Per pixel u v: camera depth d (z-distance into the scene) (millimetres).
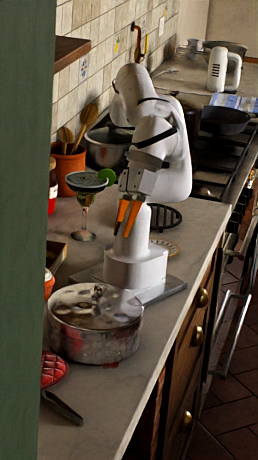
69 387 1726
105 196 2645
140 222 2029
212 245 2384
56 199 2481
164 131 1853
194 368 2650
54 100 2776
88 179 2307
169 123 1935
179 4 4391
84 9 2907
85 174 2341
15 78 521
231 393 3327
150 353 1861
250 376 3443
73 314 1803
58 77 2773
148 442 2172
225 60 3788
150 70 4025
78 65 2954
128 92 1956
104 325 1777
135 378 1772
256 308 3952
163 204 2622
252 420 3181
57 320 1790
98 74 3209
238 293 3719
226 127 3256
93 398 1698
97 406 1676
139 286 2075
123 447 1592
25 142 557
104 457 1540
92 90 3167
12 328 598
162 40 4158
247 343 3670
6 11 490
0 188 529
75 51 2098
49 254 2190
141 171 1824
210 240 2411
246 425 3151
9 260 568
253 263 3193
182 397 2507
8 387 613
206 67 4247
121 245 2058
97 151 2805
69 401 1684
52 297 1867
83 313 1808
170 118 1937
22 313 613
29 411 673
